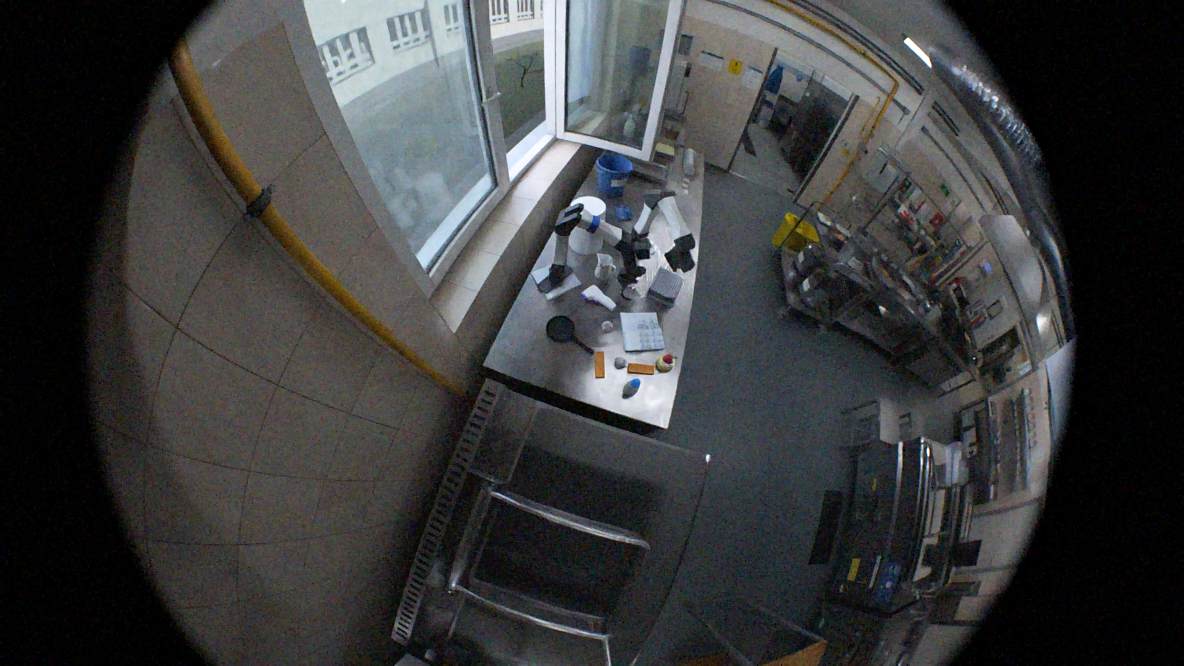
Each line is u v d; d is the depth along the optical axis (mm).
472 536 798
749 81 2150
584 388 1175
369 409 677
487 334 1397
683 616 1289
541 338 1266
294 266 350
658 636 1218
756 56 1808
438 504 857
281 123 196
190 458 127
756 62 1879
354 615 540
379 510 770
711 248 2709
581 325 1301
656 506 923
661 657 1118
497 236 1305
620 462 997
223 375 224
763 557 1455
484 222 1349
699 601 1322
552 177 1533
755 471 1772
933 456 783
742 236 2841
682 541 858
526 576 791
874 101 1322
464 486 921
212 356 198
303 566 369
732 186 3311
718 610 1285
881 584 665
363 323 534
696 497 935
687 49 2106
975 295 1663
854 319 2136
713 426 1933
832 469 1726
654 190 1779
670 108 2523
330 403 521
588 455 1006
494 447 1036
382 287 622
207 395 186
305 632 260
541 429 1042
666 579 789
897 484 1042
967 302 1868
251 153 171
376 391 696
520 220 1357
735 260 2661
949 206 1395
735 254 2700
